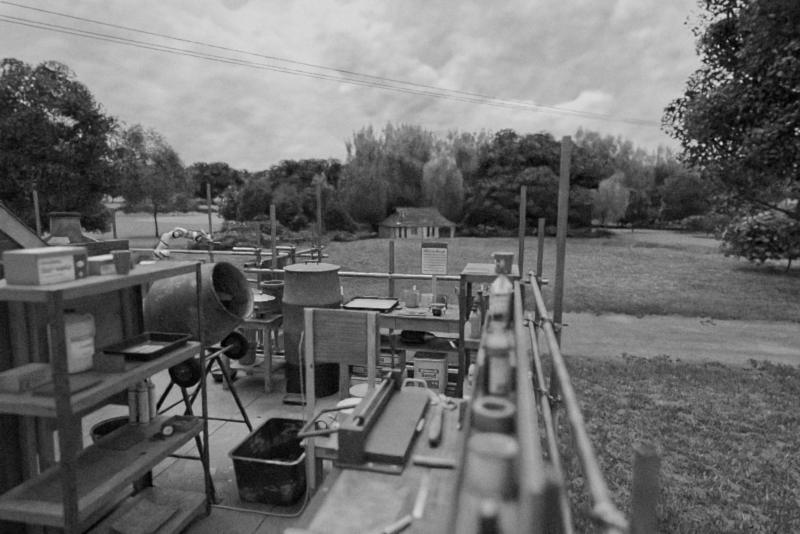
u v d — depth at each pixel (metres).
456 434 2.128
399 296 22.730
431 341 4.644
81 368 2.333
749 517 7.028
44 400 2.018
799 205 27.911
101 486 2.229
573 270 33.644
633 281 28.305
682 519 6.931
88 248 5.092
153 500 2.895
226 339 3.541
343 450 1.863
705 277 30.887
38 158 44.195
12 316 2.255
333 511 1.598
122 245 5.526
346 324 2.704
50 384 2.144
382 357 4.570
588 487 1.219
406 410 2.248
